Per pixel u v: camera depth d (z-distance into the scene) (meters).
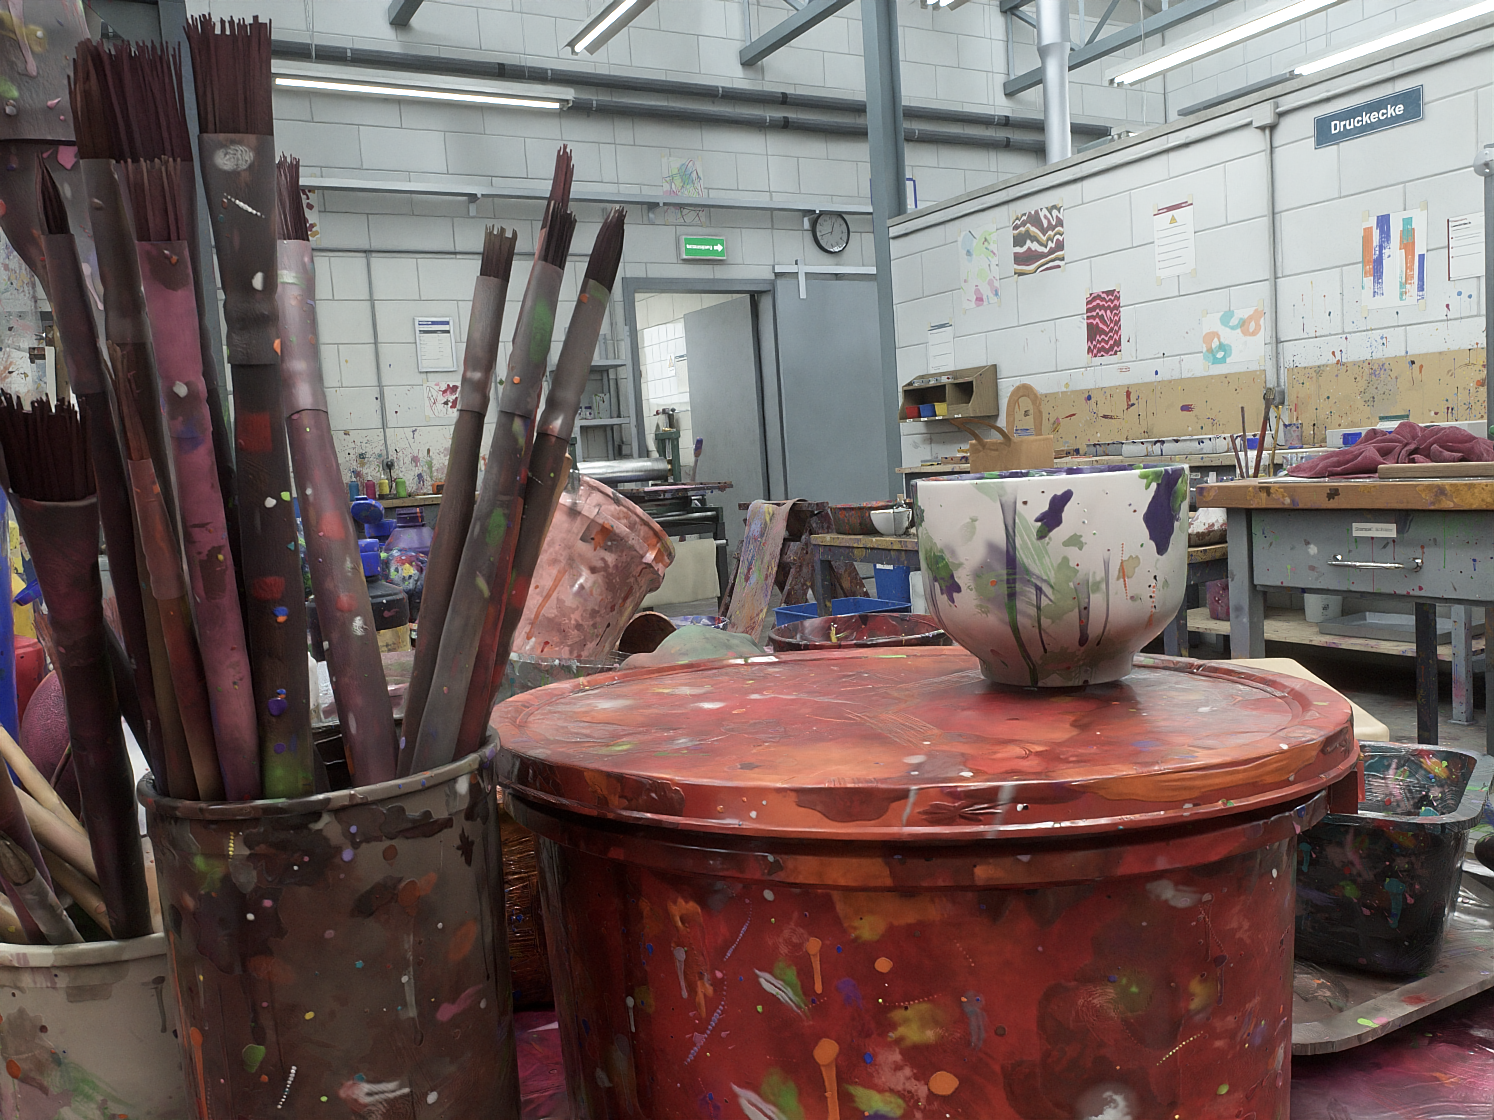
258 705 0.270
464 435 0.318
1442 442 1.905
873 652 0.461
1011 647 0.363
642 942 0.325
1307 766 0.292
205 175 0.248
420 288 7.094
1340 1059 0.418
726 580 4.850
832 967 0.297
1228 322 4.896
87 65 0.246
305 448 0.359
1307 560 1.923
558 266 0.297
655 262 7.842
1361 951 0.468
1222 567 2.176
